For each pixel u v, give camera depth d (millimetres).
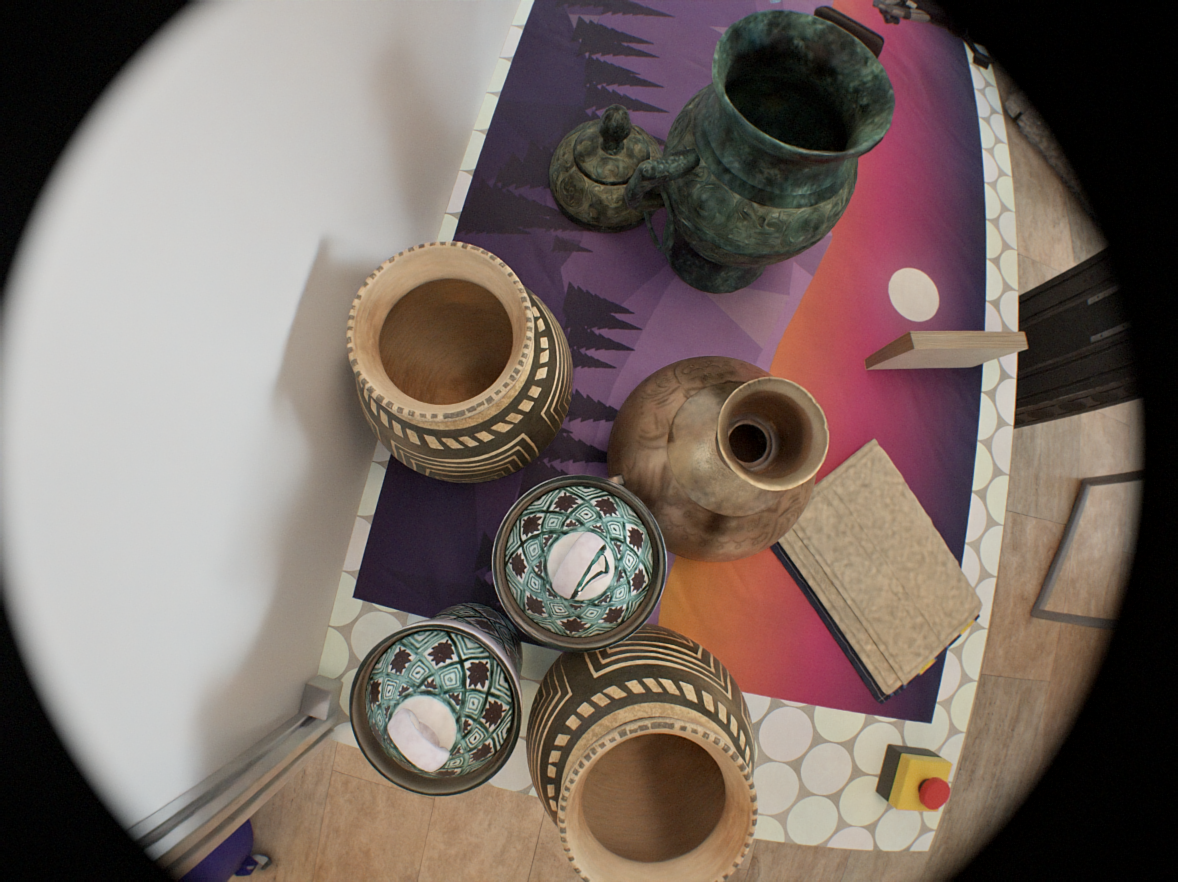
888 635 613
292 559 510
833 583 623
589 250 700
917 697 617
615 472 534
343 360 526
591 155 640
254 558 439
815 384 673
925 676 620
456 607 600
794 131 569
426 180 616
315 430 502
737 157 453
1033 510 1392
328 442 534
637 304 689
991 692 1321
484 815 1292
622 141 625
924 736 610
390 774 441
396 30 443
